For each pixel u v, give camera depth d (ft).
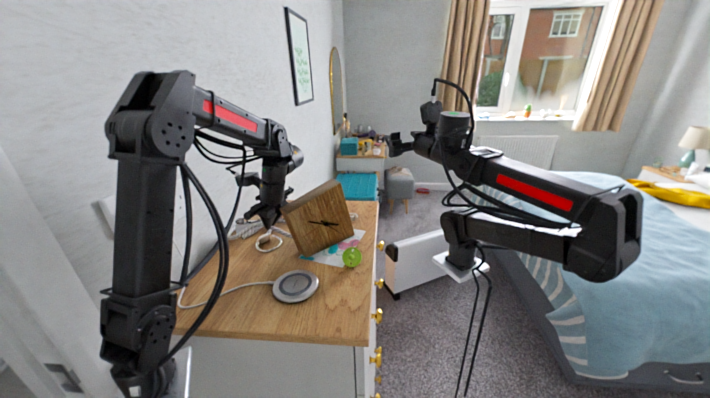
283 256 2.315
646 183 6.383
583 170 11.044
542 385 4.434
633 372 4.038
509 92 10.503
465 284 6.577
